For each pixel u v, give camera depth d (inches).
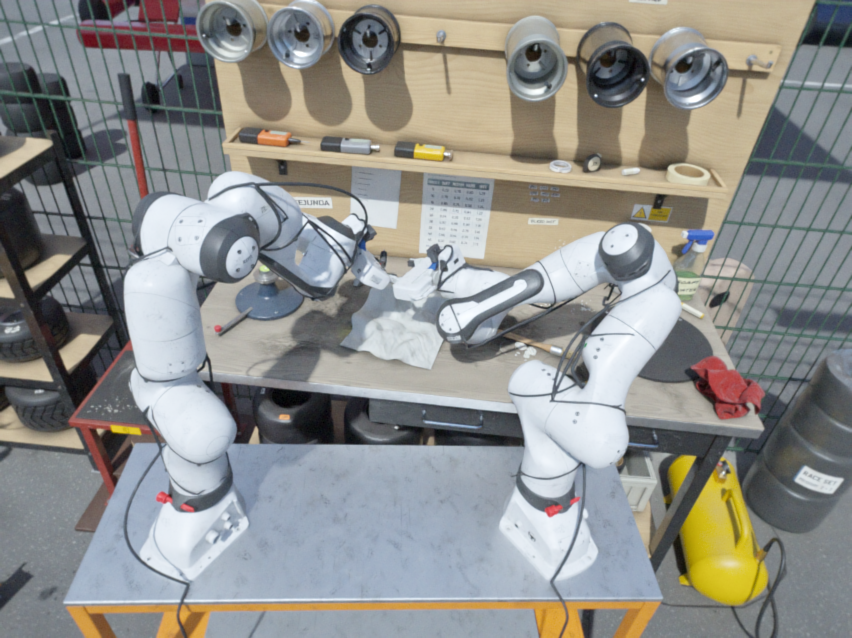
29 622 70.39
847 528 87.11
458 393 57.03
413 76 61.95
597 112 62.53
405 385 57.48
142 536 48.33
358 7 58.43
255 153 63.32
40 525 80.17
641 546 50.18
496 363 60.77
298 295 67.08
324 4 58.55
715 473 80.14
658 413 56.46
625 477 74.03
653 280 43.17
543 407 42.89
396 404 60.48
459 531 50.28
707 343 64.76
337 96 63.94
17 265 65.91
